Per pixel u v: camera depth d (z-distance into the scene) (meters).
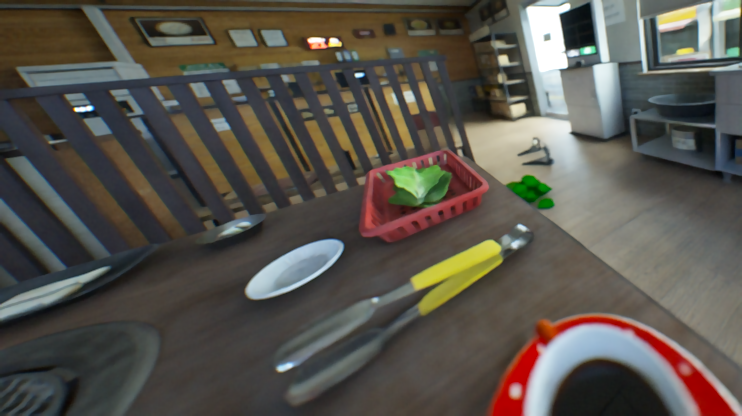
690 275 0.843
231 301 0.288
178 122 1.855
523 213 0.389
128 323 0.274
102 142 0.967
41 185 0.818
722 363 0.176
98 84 0.834
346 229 0.408
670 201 1.270
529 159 2.103
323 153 2.343
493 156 2.294
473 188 0.465
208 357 0.227
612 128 2.349
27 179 0.803
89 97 0.829
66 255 0.841
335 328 0.191
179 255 0.394
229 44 3.310
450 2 4.210
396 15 4.308
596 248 1.018
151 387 0.208
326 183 1.204
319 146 2.321
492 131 3.275
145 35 2.939
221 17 3.245
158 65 3.021
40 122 2.652
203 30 3.170
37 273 0.816
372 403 0.178
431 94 1.418
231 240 0.402
